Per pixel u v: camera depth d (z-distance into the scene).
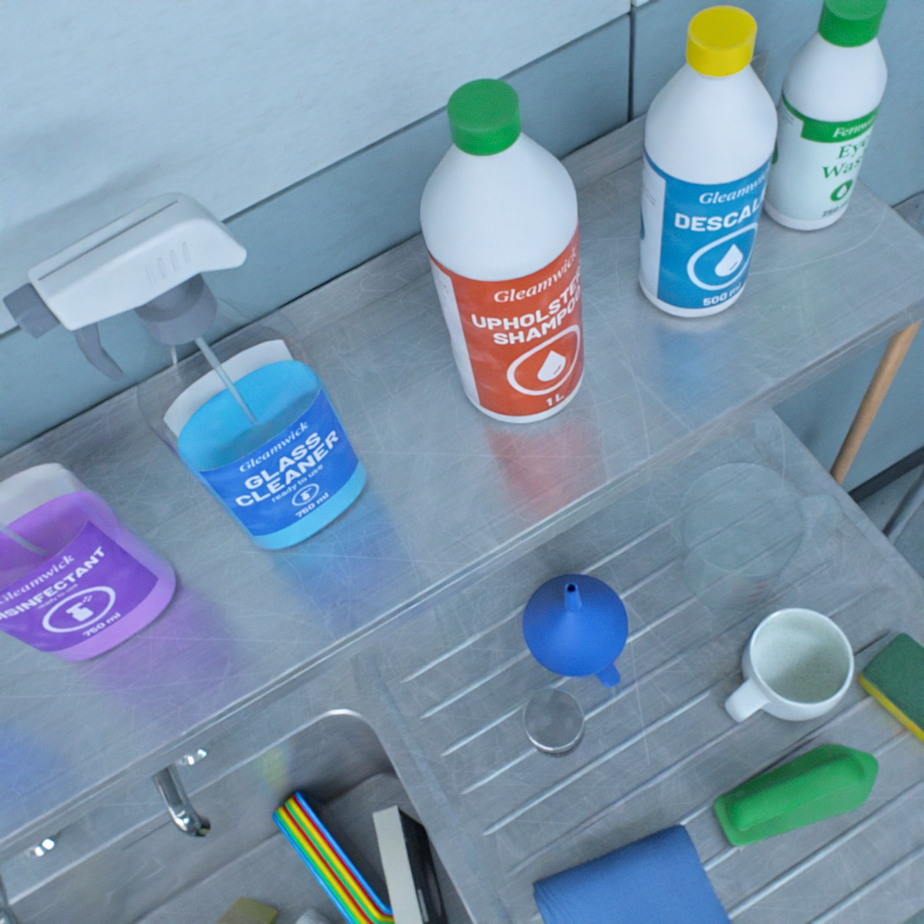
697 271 0.619
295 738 1.056
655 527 1.103
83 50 0.465
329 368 0.688
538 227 0.489
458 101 0.457
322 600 0.606
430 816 0.985
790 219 0.682
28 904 1.025
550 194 0.489
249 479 0.537
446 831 0.976
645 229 0.621
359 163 0.609
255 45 0.509
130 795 1.034
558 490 0.621
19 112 0.472
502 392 0.608
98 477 0.671
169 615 0.615
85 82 0.477
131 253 0.403
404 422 0.659
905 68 0.848
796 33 0.733
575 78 0.649
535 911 0.938
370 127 0.591
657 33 0.656
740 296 0.672
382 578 0.608
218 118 0.532
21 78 0.460
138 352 0.637
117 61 0.478
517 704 1.030
